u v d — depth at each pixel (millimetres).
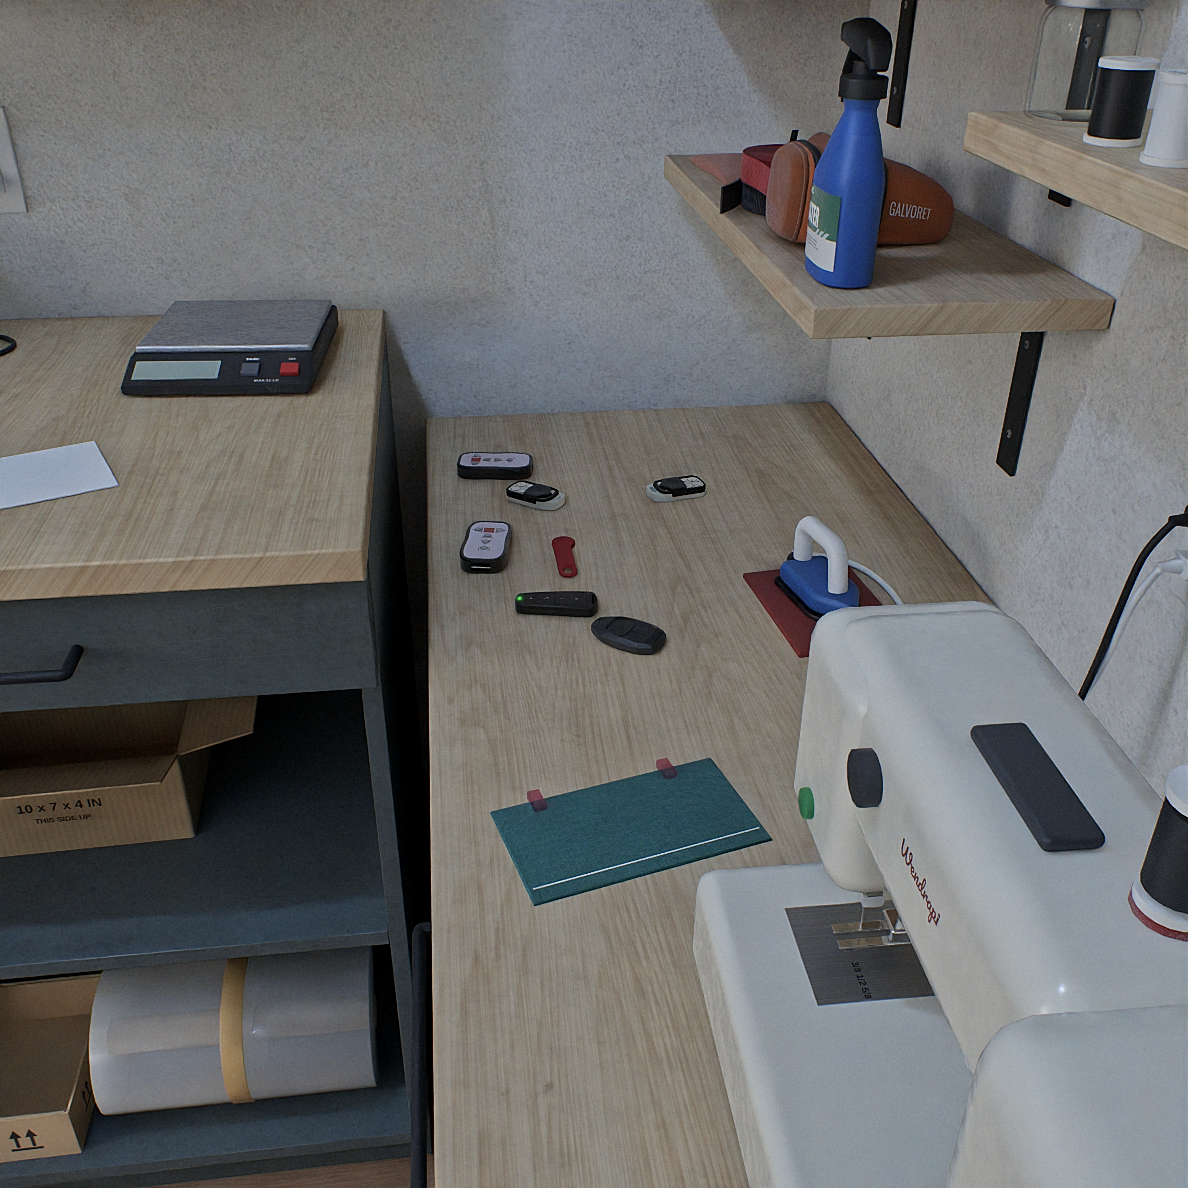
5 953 1158
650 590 1144
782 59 1381
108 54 1287
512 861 818
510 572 1172
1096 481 942
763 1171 559
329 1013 1308
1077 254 951
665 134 1406
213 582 915
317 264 1429
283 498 993
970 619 556
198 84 1313
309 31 1301
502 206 1423
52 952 1159
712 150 1422
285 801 1357
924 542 1236
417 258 1441
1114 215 616
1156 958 377
